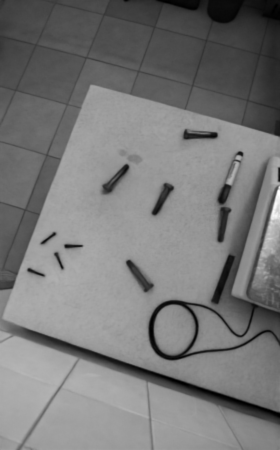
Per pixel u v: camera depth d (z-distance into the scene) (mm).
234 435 460
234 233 632
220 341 590
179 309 603
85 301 609
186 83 1650
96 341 594
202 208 643
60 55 1696
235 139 673
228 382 575
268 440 473
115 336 595
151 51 1693
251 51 1685
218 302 592
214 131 678
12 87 1661
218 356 585
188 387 611
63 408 383
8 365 454
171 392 556
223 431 459
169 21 1731
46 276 620
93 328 599
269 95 1629
